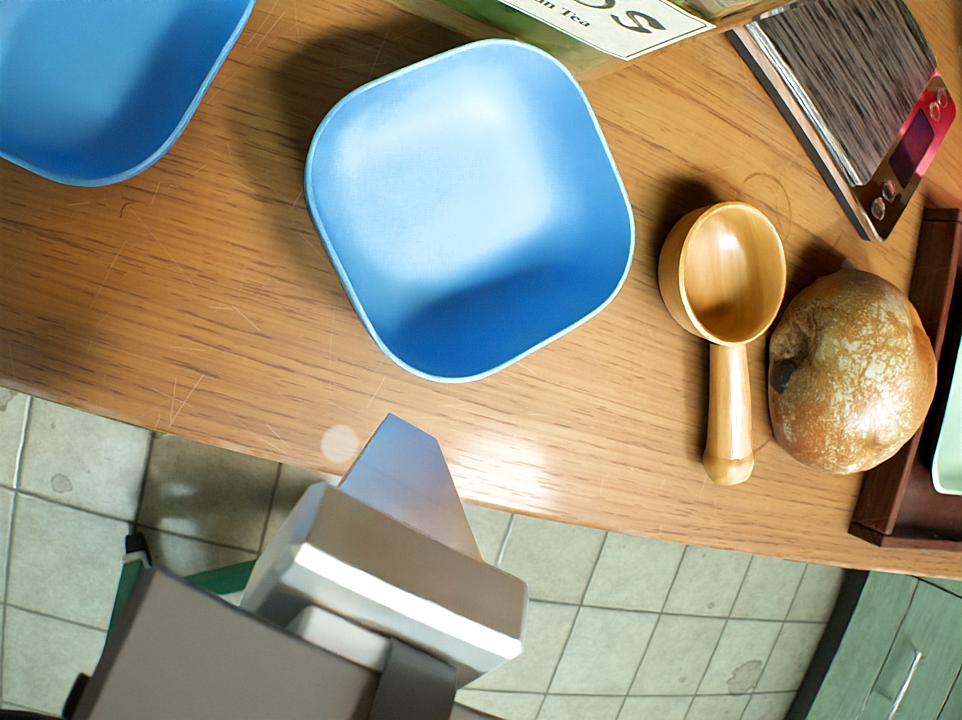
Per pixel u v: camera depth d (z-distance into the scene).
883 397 0.284
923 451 0.384
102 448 0.942
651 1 0.179
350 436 0.261
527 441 0.288
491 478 0.284
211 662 0.065
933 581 1.301
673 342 0.307
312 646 0.073
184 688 0.061
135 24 0.204
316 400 0.254
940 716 1.163
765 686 1.545
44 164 0.183
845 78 0.299
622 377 0.299
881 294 0.293
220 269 0.235
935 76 0.335
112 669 0.058
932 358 0.300
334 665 0.073
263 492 1.043
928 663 1.241
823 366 0.296
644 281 0.296
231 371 0.241
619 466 0.306
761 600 1.476
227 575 0.838
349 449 0.261
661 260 0.284
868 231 0.330
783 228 0.322
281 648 0.070
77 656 0.960
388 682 0.074
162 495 0.986
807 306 0.310
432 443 0.122
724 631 1.448
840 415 0.291
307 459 0.256
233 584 0.842
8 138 0.184
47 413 0.904
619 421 0.302
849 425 0.291
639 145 0.286
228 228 0.233
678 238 0.275
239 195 0.233
